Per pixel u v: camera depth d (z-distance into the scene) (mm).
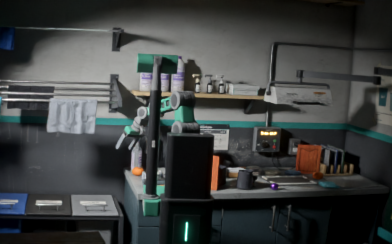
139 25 3385
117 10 3339
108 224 3093
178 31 3446
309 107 3725
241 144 3651
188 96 2647
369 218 3383
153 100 2477
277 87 3154
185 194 2425
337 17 3678
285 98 3134
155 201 2498
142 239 2950
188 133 2461
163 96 3486
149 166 2519
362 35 3614
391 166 3241
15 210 2958
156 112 2484
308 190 3108
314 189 3136
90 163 3442
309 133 3754
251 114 3637
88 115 3018
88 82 3263
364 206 3454
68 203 3191
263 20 3561
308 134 3753
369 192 3193
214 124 3586
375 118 3441
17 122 3299
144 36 3402
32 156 3351
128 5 3350
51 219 3010
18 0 3189
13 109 3282
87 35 3321
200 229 2440
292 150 3692
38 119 3327
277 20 3583
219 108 3581
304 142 3755
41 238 1851
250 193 3012
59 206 3114
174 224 2422
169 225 2422
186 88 3512
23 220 3199
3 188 3336
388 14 3292
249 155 3676
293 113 3705
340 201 3775
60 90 3333
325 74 3165
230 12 3503
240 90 3436
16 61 3244
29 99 2935
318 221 3182
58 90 3330
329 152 3507
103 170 3468
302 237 3174
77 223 3056
